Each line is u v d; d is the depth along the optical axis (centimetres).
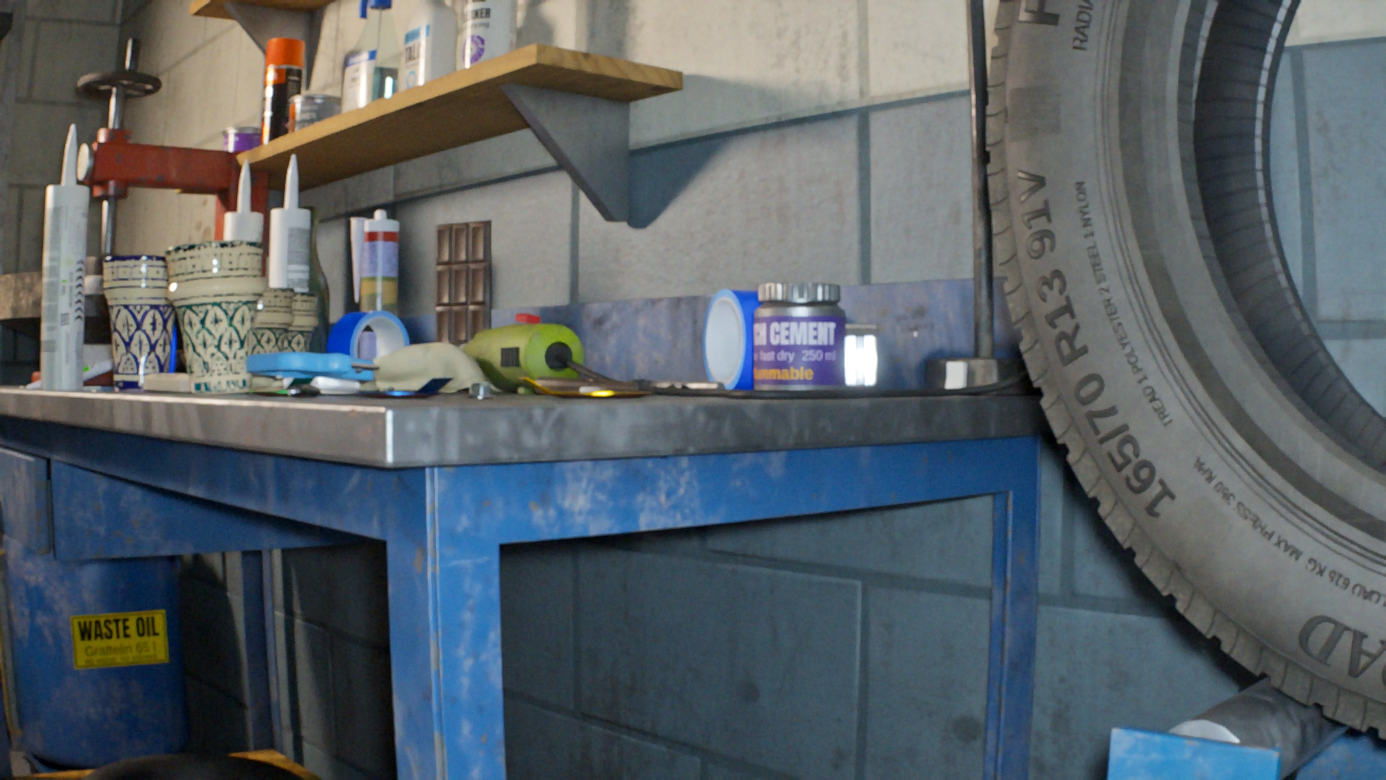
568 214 156.6
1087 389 57.3
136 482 137.3
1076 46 57.7
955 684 115.1
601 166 144.4
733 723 135.9
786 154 130.6
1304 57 89.9
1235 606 51.7
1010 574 101.8
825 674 126.6
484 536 67.9
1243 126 63.8
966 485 97.4
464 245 128.9
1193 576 53.4
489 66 133.2
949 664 115.7
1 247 253.8
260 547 148.6
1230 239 65.4
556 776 159.2
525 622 163.5
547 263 159.6
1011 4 60.9
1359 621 47.2
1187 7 55.2
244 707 235.1
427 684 65.9
